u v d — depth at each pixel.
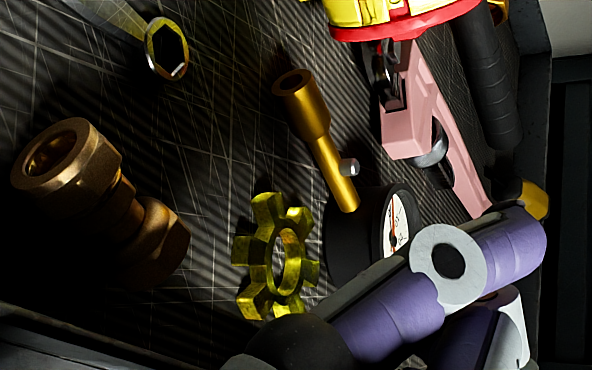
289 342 0.118
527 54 0.712
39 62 0.172
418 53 0.365
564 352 0.681
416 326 0.129
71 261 0.179
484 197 0.500
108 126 0.192
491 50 0.480
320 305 0.130
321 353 0.118
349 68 0.336
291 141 0.283
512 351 0.142
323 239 0.305
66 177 0.152
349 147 0.333
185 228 0.184
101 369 0.203
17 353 0.176
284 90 0.257
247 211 0.253
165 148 0.213
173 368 0.166
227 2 0.245
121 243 0.174
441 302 0.132
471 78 0.509
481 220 0.148
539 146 0.661
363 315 0.126
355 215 0.297
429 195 0.439
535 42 0.691
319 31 0.308
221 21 0.242
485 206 0.498
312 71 0.301
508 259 0.143
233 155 0.246
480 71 0.494
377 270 0.134
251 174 0.256
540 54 0.704
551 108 0.932
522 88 0.697
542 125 0.668
